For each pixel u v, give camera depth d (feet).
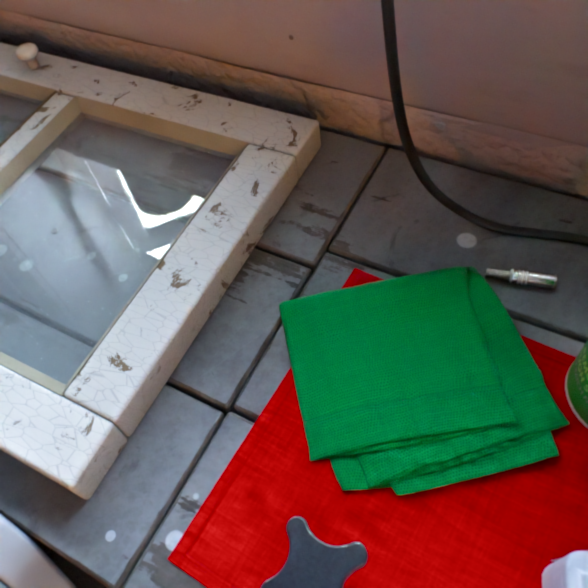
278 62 1.645
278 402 1.268
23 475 1.254
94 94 1.806
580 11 1.154
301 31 1.522
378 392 1.221
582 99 1.295
